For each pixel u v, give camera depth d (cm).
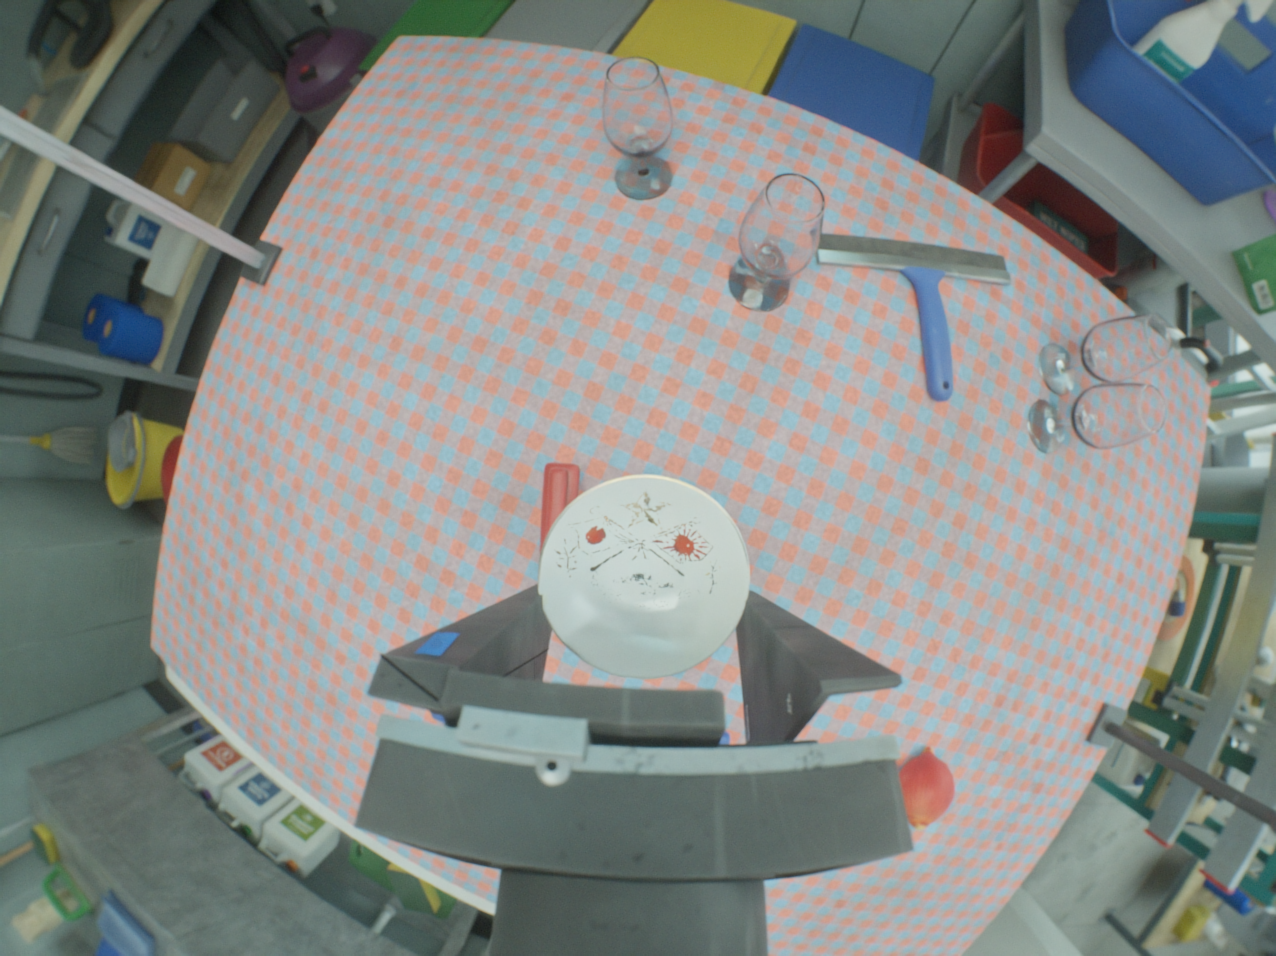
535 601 14.6
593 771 6.9
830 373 43.5
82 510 103.1
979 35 54.8
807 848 5.7
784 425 43.5
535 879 5.9
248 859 63.1
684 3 69.4
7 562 63.4
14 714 63.4
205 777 86.9
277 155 138.5
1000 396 42.5
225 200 112.0
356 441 45.4
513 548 44.2
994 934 71.5
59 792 42.1
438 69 47.4
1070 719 40.3
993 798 40.4
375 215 46.6
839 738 42.0
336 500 45.3
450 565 44.4
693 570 17.3
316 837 93.5
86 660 93.8
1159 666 100.7
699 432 43.8
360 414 45.5
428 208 46.2
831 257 42.9
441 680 8.0
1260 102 22.4
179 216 31.7
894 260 42.5
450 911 100.6
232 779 94.0
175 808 61.2
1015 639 41.4
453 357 45.2
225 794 86.6
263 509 45.8
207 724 126.7
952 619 41.9
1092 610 40.8
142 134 91.2
